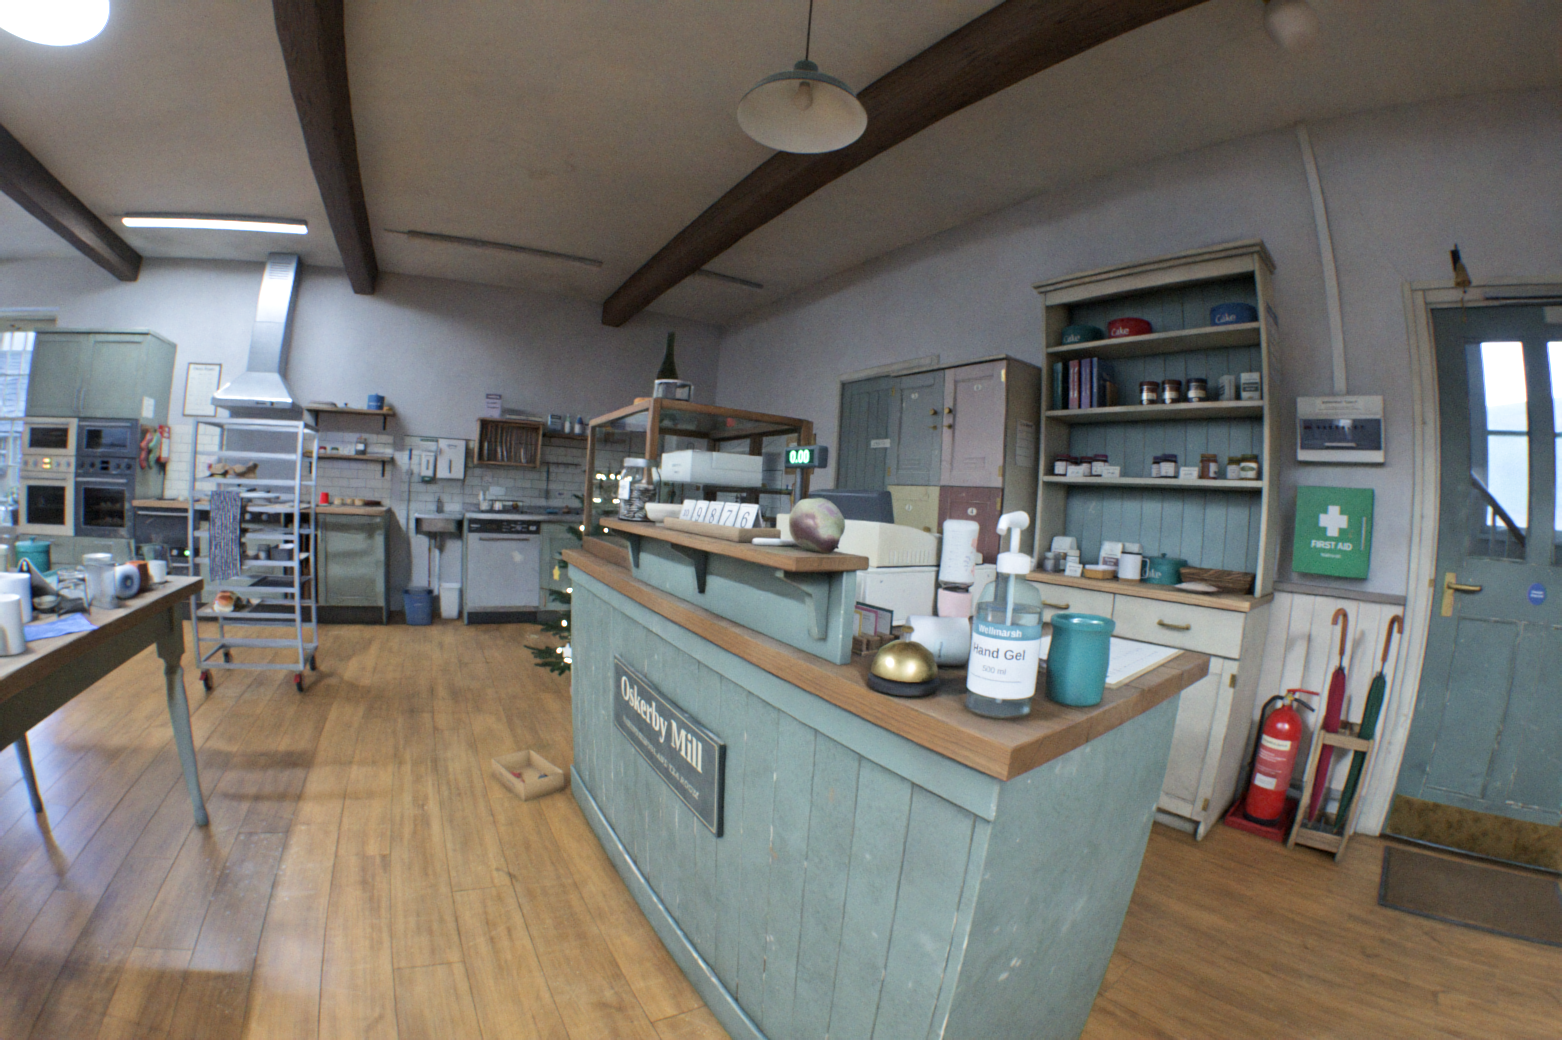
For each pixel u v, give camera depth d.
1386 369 1.533
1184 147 2.123
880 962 0.648
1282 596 1.874
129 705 1.616
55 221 1.566
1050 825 0.613
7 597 0.447
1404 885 1.087
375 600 3.861
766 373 5.261
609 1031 0.932
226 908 0.887
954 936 0.557
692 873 1.125
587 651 1.785
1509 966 0.569
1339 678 1.468
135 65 1.067
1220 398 2.002
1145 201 2.369
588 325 5.272
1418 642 1.410
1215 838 1.677
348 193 2.434
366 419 4.200
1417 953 0.803
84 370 2.301
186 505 2.922
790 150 1.531
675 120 2.450
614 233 3.779
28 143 1.032
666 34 1.826
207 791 1.318
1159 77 1.713
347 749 1.937
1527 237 0.952
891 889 0.645
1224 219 2.048
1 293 1.866
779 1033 0.836
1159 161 2.275
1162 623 1.862
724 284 4.623
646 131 2.538
